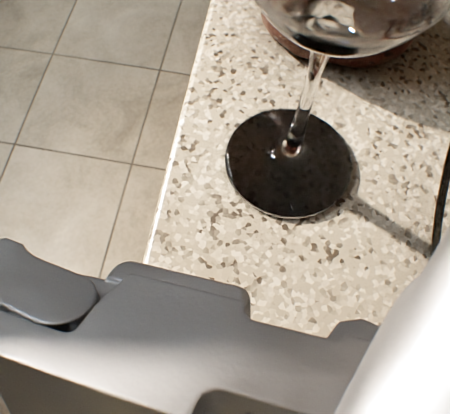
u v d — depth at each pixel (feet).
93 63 4.856
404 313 0.190
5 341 0.248
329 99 1.065
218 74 1.076
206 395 0.225
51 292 0.273
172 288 0.274
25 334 0.252
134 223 4.200
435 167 1.011
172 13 5.175
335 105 1.060
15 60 4.830
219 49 1.105
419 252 0.933
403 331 0.182
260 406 0.222
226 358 0.237
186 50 4.979
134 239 4.143
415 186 0.991
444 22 1.182
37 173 4.340
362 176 0.993
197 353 0.240
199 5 5.241
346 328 0.263
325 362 0.233
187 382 0.227
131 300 0.268
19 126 4.524
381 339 0.192
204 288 0.285
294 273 0.904
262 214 0.948
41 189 4.280
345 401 0.180
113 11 5.149
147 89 4.760
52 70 4.800
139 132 4.561
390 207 0.968
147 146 4.506
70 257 4.049
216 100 1.048
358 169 0.999
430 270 0.194
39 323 0.258
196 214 0.941
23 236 4.099
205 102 1.044
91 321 0.257
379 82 1.092
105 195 4.289
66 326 0.258
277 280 0.897
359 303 0.888
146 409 0.220
